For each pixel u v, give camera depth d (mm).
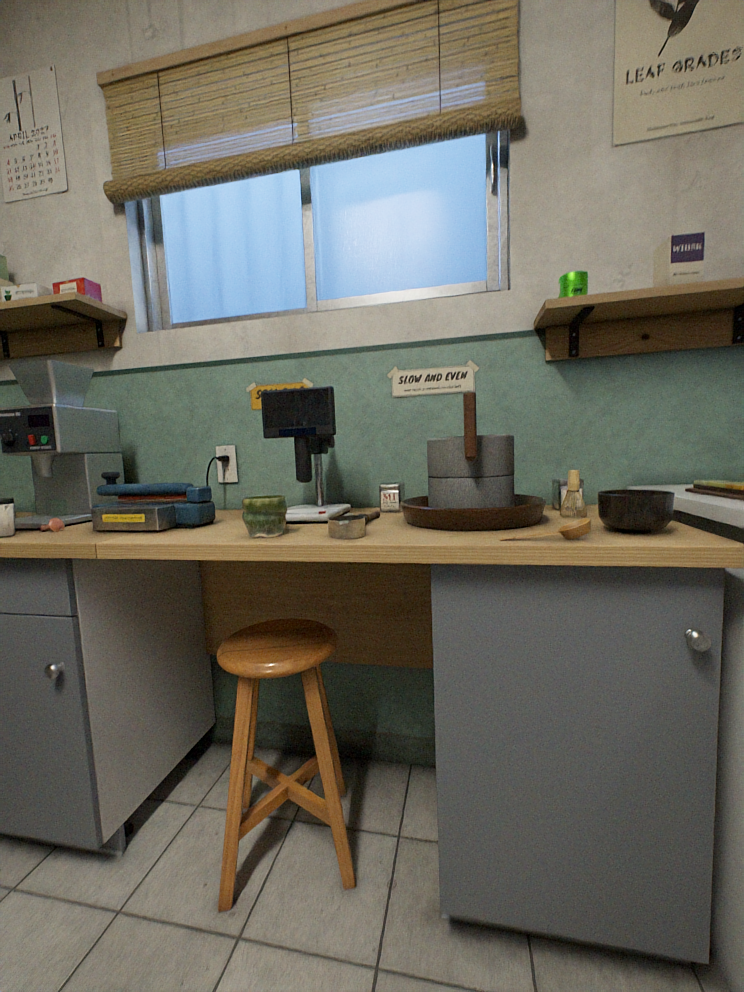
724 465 1130
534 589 768
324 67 1211
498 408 1233
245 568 1428
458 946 891
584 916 814
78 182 1436
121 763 1129
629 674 750
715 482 901
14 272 1527
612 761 772
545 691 784
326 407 1058
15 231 1508
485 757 822
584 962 855
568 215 1144
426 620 1316
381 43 1173
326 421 1062
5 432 1196
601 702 765
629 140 1094
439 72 1147
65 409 1186
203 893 1021
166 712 1299
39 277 1508
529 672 786
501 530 870
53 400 1215
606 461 1189
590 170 1122
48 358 1536
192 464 1461
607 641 752
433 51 1148
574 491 976
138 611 1195
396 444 1306
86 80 1391
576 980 827
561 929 827
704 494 918
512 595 778
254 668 955
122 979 859
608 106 1099
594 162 1119
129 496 1136
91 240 1449
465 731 824
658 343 1119
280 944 907
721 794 818
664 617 728
